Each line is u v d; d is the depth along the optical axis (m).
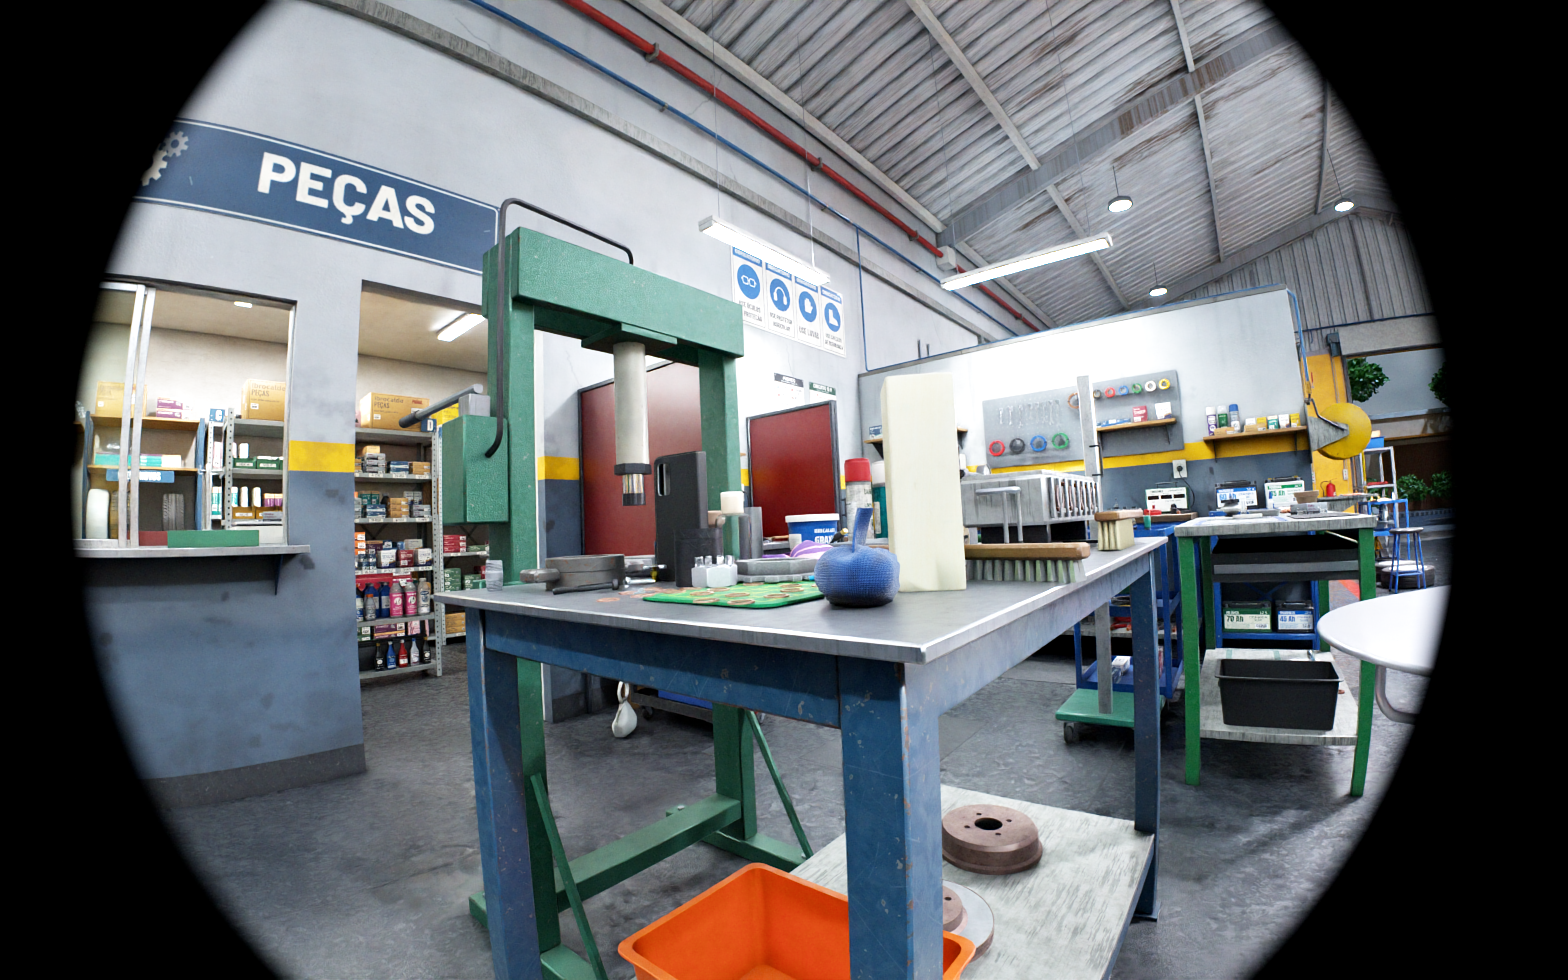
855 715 0.388
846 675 0.394
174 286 1.930
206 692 1.908
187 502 4.154
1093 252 8.735
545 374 3.133
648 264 3.738
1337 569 1.707
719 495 1.764
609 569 0.772
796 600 0.522
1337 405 3.222
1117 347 4.169
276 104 2.172
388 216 2.550
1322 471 10.040
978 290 8.358
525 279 1.260
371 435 3.943
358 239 2.448
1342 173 8.097
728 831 1.710
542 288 1.290
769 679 0.443
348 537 2.361
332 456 2.336
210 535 1.850
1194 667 1.866
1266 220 9.259
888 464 0.594
